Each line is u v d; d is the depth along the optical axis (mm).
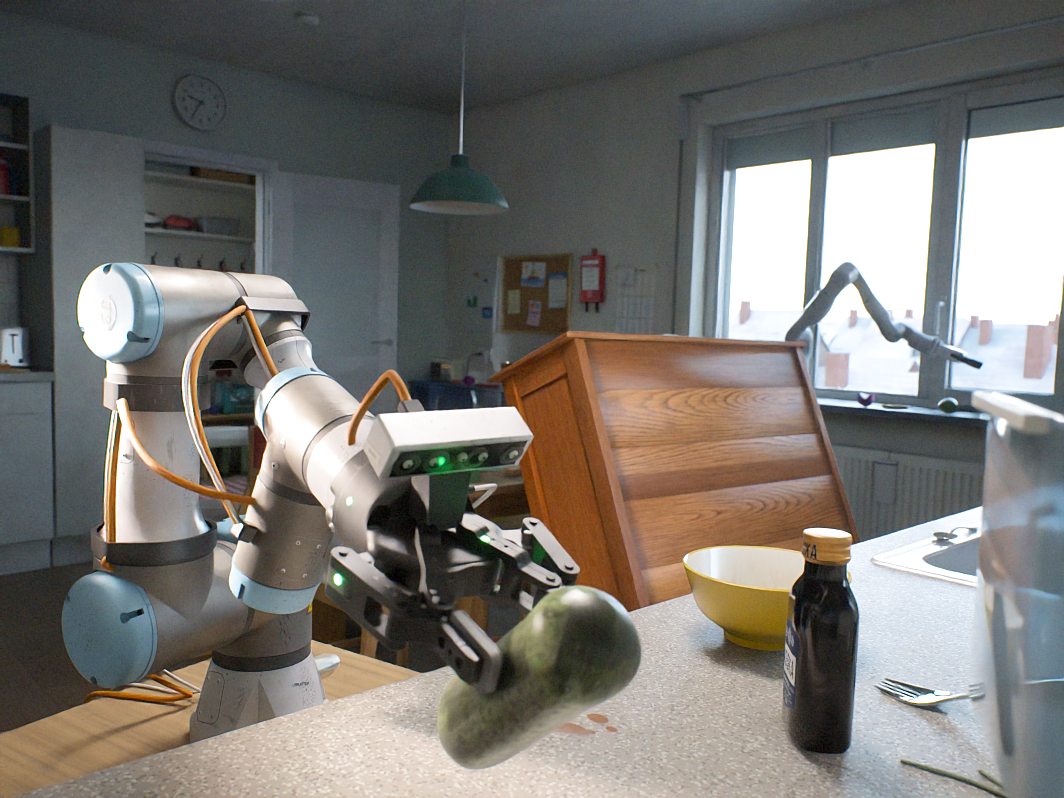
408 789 511
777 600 713
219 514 3543
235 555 616
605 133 4963
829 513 2285
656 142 4698
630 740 581
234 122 4991
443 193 2847
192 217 6463
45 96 4339
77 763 770
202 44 4607
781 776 540
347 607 439
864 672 711
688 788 522
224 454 6428
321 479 534
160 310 645
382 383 501
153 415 668
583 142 5091
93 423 4070
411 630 420
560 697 375
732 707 637
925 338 3544
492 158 5689
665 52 4500
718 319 4619
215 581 722
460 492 485
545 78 5040
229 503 589
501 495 2474
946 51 3582
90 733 826
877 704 650
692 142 4525
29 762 770
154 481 673
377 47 4566
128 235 4105
